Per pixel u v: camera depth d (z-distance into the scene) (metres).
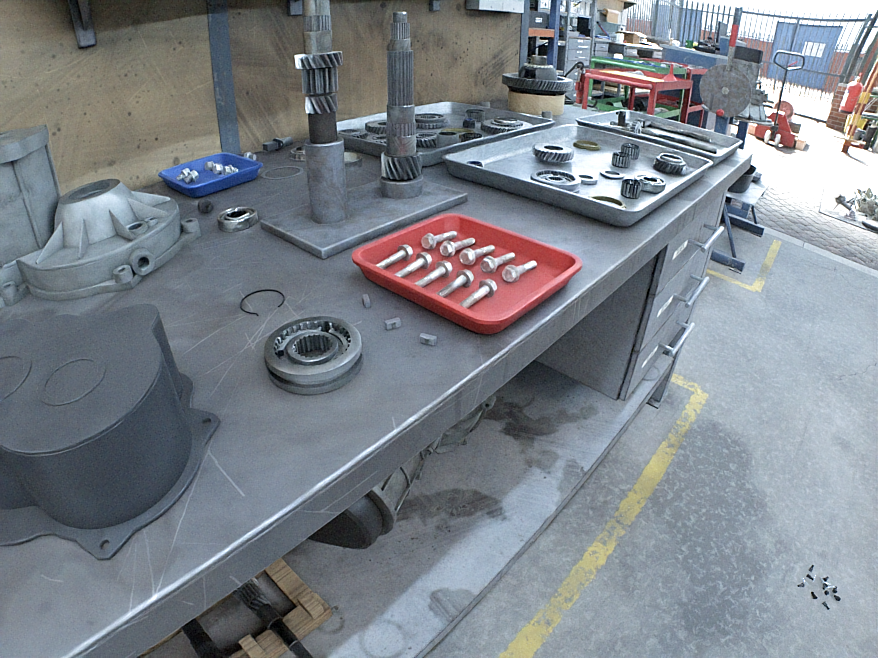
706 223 1.035
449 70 1.208
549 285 0.428
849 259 2.485
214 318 0.430
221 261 0.523
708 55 3.762
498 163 0.815
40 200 0.466
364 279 0.486
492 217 0.619
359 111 1.063
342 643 0.745
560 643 0.896
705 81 1.940
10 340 0.280
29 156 0.437
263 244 0.556
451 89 1.244
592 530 1.127
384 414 0.334
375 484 0.330
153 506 0.259
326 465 0.297
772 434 1.353
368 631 0.766
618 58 3.272
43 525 0.237
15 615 0.195
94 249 0.468
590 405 1.233
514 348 0.407
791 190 3.612
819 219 3.052
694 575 0.998
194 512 0.262
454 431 0.939
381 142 0.857
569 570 1.041
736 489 1.194
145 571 0.227
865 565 0.955
